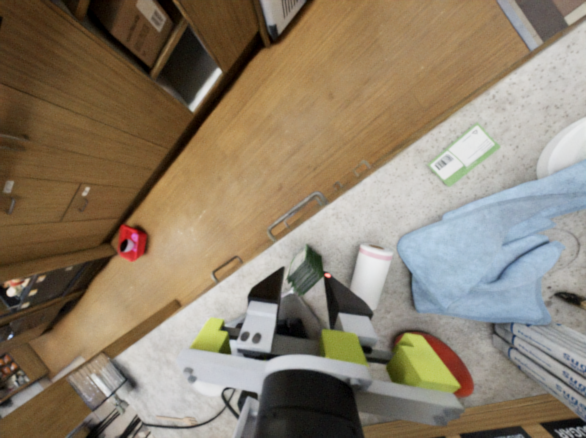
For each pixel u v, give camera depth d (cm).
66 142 72.9
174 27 67.2
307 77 91.1
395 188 15.9
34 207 87.6
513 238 14.2
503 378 17.1
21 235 96.2
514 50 70.1
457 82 76.5
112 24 57.1
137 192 125.6
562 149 12.1
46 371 263.3
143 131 89.9
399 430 20.5
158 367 32.6
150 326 127.2
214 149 113.9
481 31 71.3
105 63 60.6
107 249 157.4
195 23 66.7
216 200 122.1
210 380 8.3
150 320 129.5
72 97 62.6
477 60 73.4
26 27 45.9
